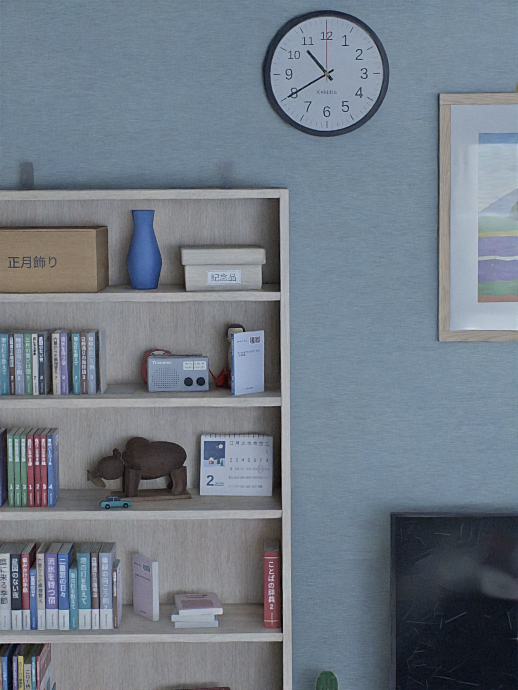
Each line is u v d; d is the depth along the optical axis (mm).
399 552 4012
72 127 4177
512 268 4197
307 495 4270
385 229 4199
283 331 3923
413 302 4218
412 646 4036
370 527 4278
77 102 4170
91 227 4042
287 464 3955
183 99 4168
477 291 4203
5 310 4207
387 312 4221
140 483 4251
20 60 4160
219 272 3983
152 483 4251
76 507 4021
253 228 4183
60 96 4169
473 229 4187
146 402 3946
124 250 4190
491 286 4202
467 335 4202
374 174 4185
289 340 3926
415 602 4024
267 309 4204
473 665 4040
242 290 3974
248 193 3890
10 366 4020
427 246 4203
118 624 4069
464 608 4025
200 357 4049
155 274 4030
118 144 4180
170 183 4190
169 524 4262
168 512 3973
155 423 4235
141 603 4163
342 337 4228
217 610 4062
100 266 4007
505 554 4011
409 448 4257
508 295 4204
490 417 4247
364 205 4193
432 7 4142
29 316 4208
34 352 4013
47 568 4040
